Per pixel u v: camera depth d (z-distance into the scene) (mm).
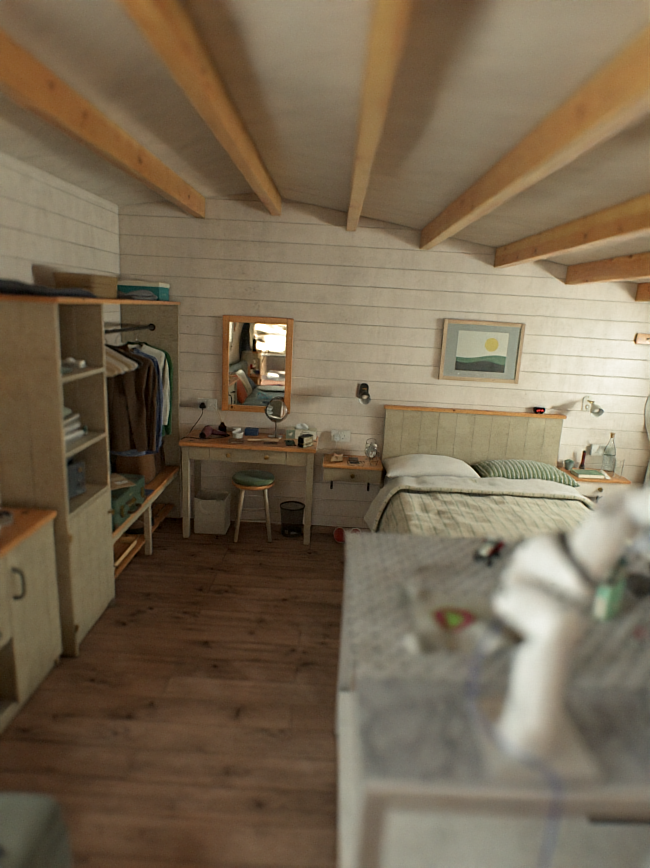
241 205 3975
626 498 1079
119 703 2411
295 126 2243
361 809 1069
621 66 1156
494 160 2098
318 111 2005
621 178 1963
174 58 1448
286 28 1426
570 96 1420
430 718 1169
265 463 4418
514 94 1505
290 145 2547
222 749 2194
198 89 1658
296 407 4309
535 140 1672
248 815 1912
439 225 3252
